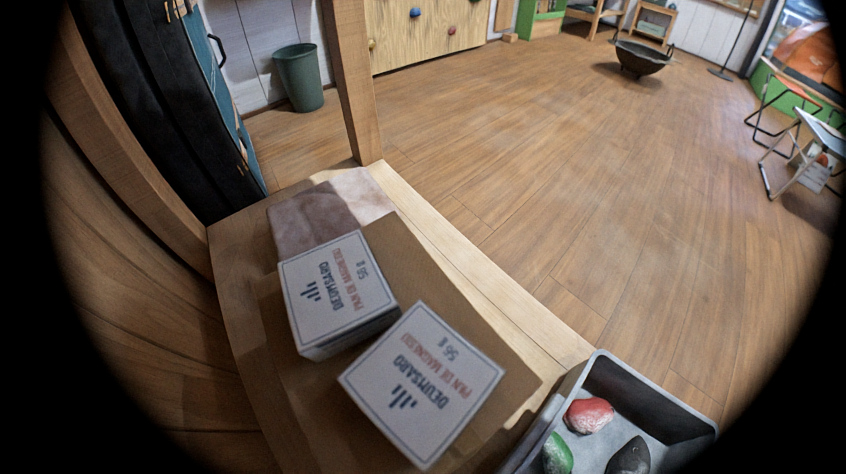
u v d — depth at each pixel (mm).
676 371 384
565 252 665
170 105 398
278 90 1229
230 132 564
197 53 448
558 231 721
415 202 536
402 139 1058
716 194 813
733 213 728
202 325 342
